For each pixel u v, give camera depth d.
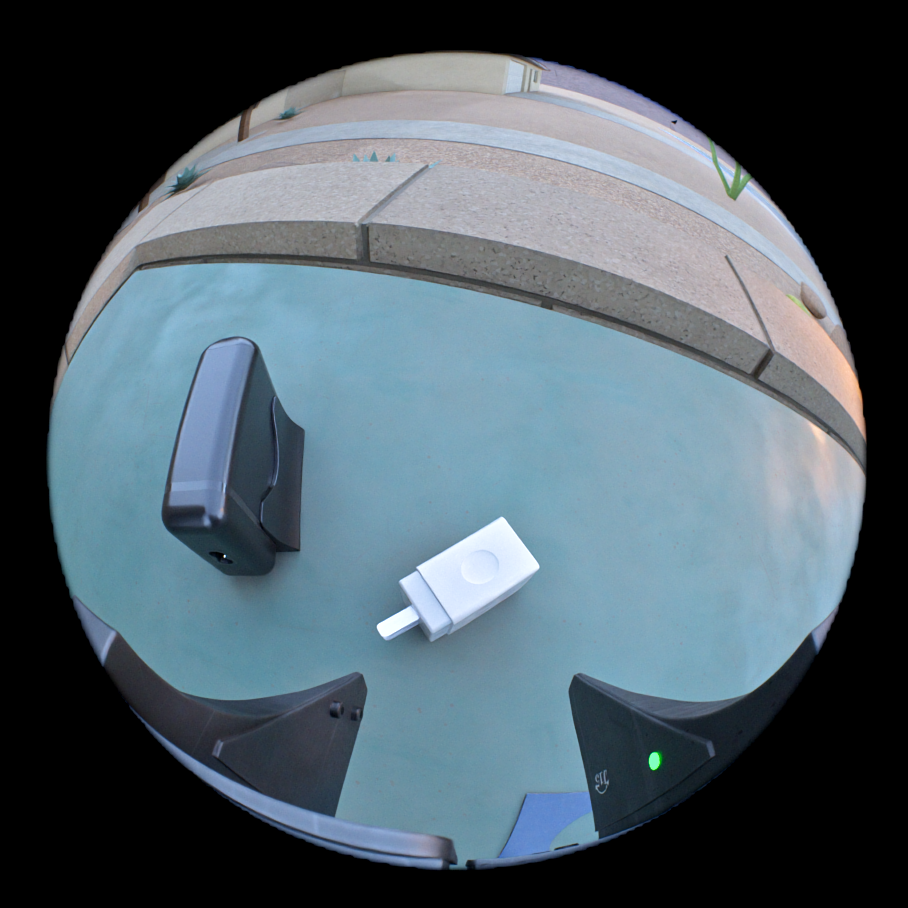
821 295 2.884
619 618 0.188
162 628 0.160
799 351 0.300
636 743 0.067
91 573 0.162
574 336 0.292
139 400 0.235
